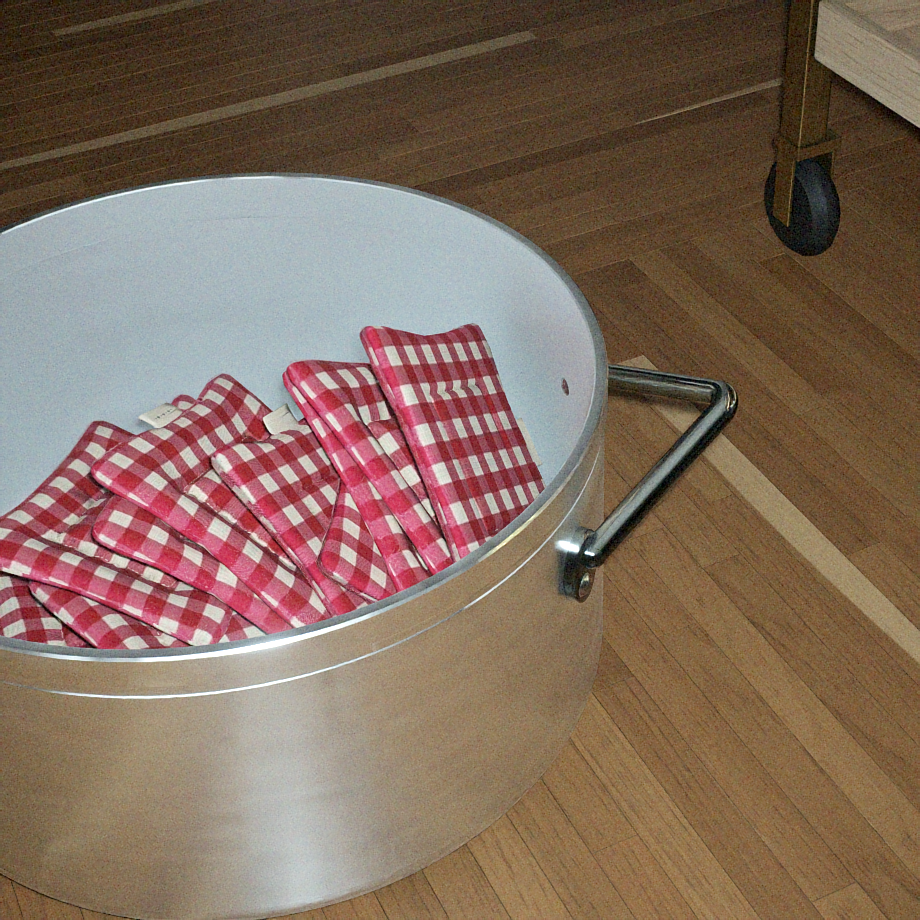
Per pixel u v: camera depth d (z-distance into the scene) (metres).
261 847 0.696
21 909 0.752
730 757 0.802
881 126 1.276
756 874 0.749
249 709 0.645
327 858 0.709
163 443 0.798
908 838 0.760
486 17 1.459
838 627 0.866
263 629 0.769
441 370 0.805
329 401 0.787
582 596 0.734
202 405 0.843
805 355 1.051
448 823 0.734
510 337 0.883
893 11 1.034
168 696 0.636
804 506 0.940
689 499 0.949
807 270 1.128
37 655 0.627
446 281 0.899
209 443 0.828
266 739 0.657
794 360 1.048
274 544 0.796
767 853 0.757
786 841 0.762
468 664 0.686
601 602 0.814
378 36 1.440
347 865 0.716
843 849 0.757
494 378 0.858
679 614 0.878
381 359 0.760
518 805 0.785
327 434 0.799
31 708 0.651
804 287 1.111
